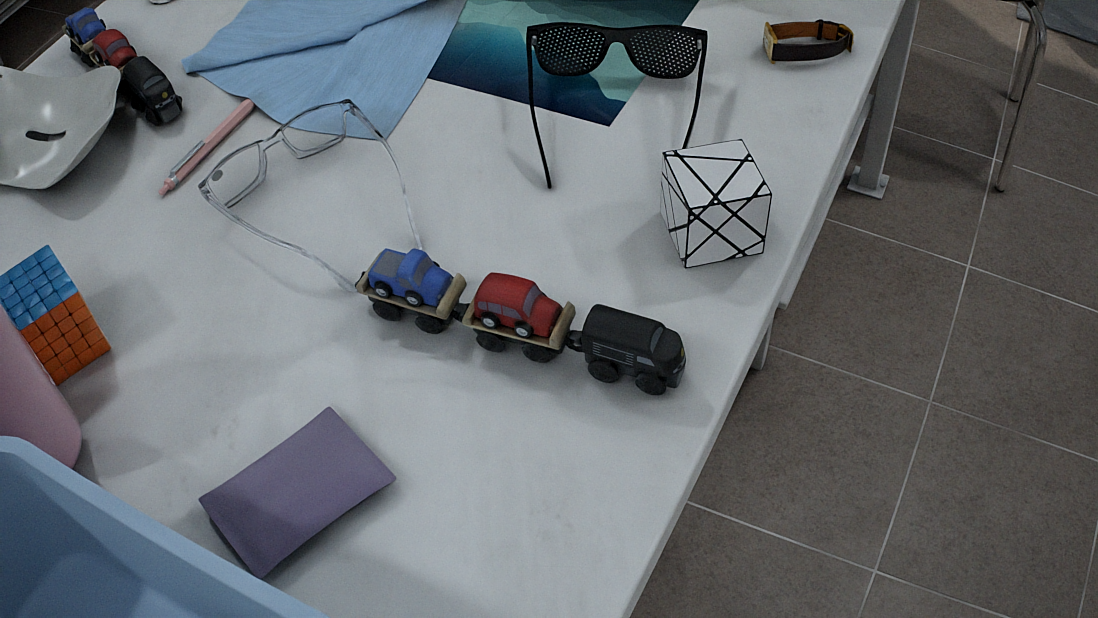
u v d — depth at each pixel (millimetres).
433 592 541
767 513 1441
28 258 635
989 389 1556
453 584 543
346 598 539
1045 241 1758
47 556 538
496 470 589
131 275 704
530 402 619
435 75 832
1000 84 2062
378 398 625
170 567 456
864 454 1494
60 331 619
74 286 615
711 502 1458
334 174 760
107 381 642
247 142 791
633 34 791
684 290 670
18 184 770
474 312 625
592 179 742
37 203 763
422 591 541
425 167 759
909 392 1562
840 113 782
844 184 1869
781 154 752
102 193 764
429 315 640
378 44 858
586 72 819
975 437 1500
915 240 1771
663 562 1400
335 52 861
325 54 861
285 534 546
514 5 895
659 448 594
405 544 560
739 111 786
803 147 757
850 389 1572
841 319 1663
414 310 652
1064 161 1899
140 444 609
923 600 1334
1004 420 1516
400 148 775
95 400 632
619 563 548
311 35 864
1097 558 1346
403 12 885
